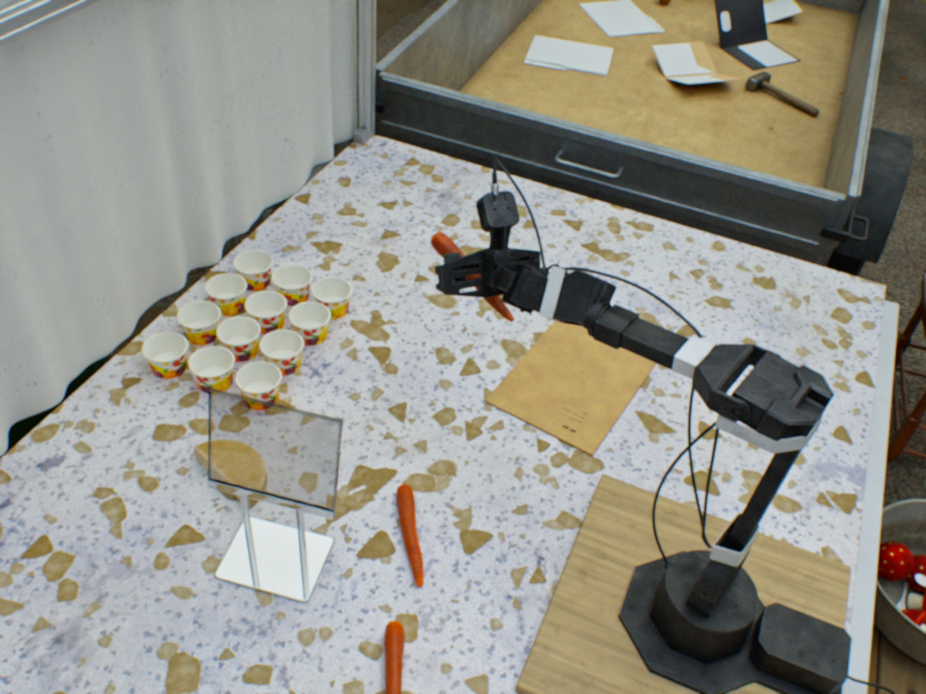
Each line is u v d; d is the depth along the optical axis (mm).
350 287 1641
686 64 3145
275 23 1679
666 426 1507
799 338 1711
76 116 1278
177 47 1437
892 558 2203
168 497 1316
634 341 997
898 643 2093
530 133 2219
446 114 2281
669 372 1609
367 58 2003
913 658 2091
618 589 1239
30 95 1190
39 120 1218
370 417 1468
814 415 918
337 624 1185
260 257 1709
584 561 1269
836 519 1386
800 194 2031
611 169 2193
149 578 1214
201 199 1634
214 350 1498
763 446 915
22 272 1279
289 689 1113
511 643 1185
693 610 1130
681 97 3002
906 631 2031
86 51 1269
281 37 1707
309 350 1576
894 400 2670
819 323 1750
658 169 2142
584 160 2207
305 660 1144
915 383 2847
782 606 1177
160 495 1318
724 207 2137
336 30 1931
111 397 1456
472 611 1216
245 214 1802
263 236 1818
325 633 1174
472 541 1301
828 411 1566
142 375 1498
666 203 2184
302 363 1550
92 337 1482
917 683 2062
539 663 1147
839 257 2822
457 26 2723
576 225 1939
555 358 1605
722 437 1498
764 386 921
